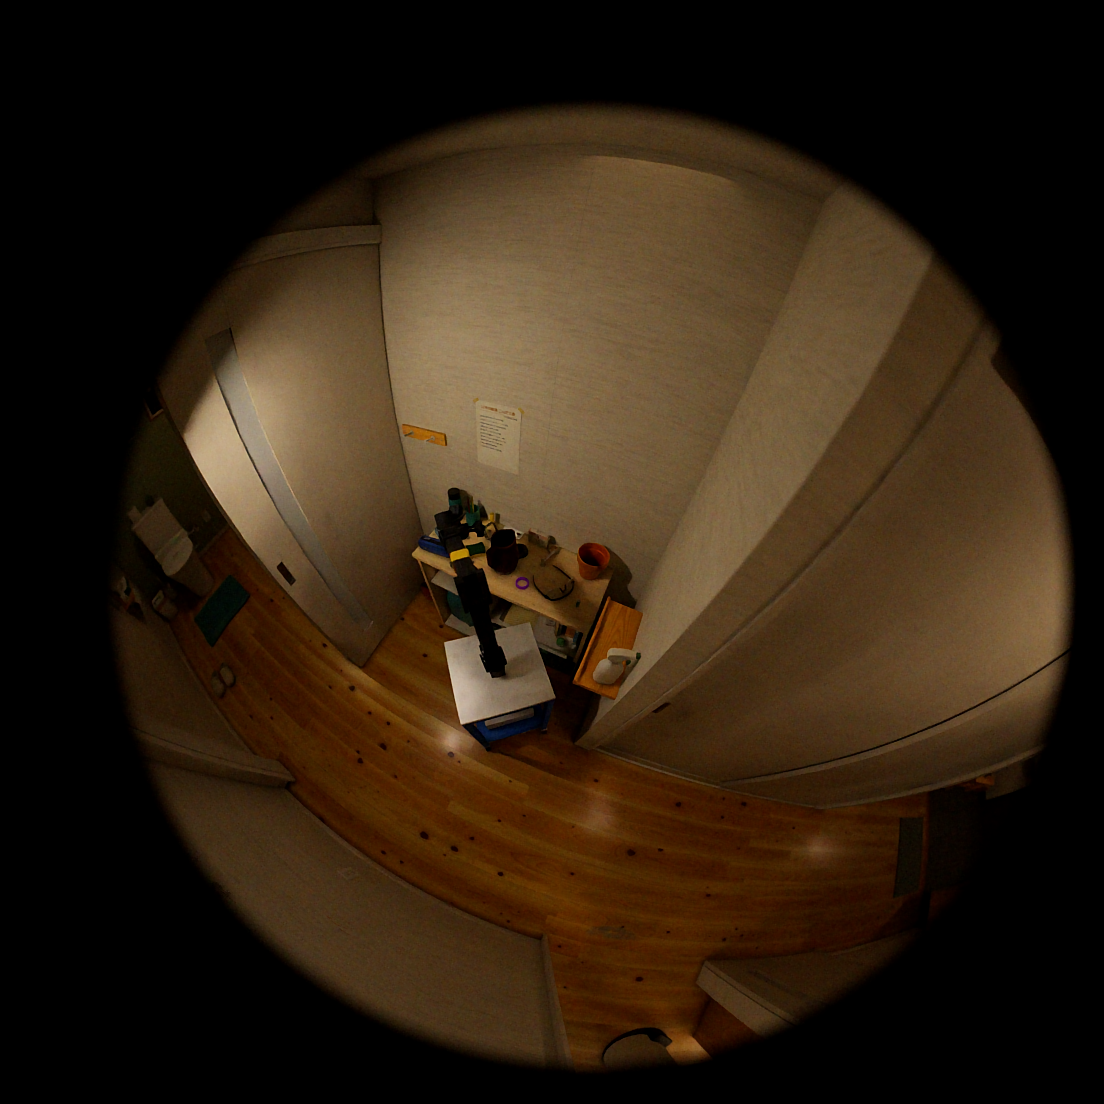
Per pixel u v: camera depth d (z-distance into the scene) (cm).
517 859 121.9
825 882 120.4
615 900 115.1
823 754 89.5
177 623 122.5
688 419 86.1
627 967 89.3
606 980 83.2
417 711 156.9
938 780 76.0
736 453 61.2
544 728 158.3
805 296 35.2
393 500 143.7
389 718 149.9
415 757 141.6
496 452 119.5
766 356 56.5
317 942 30.6
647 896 117.9
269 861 47.4
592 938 99.7
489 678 108.0
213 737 81.4
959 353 10.3
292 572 94.8
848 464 23.7
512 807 138.4
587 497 122.9
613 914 109.8
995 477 16.7
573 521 135.1
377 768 131.8
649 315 66.0
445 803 131.4
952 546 25.9
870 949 69.9
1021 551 18.4
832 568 38.4
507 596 128.1
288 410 66.3
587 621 128.6
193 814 32.9
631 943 99.3
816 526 30.2
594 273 60.2
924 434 17.0
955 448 18.6
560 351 81.6
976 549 23.6
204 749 57.6
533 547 146.6
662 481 106.0
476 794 138.4
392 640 177.6
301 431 75.6
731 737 99.2
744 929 104.2
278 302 40.3
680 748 127.1
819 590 42.1
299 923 32.7
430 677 170.5
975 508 20.8
